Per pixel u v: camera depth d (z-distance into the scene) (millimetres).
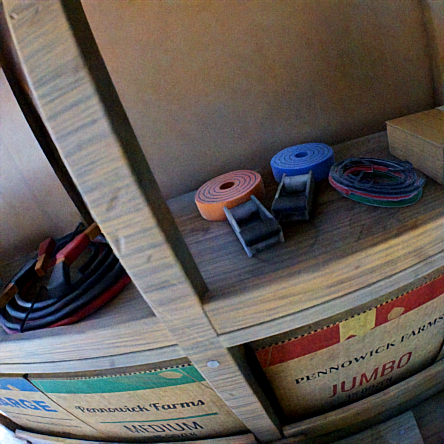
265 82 465
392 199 296
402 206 293
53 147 496
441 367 359
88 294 323
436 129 305
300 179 379
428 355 388
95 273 374
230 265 323
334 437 597
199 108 486
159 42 412
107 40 398
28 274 400
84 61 137
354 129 522
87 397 377
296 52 434
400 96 479
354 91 477
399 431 534
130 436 471
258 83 466
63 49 130
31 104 440
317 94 480
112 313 318
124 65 428
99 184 173
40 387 375
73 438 519
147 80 448
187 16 390
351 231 296
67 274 355
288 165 424
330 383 378
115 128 160
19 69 395
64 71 137
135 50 415
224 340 248
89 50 146
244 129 514
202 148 530
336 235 300
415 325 328
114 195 177
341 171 367
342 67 449
